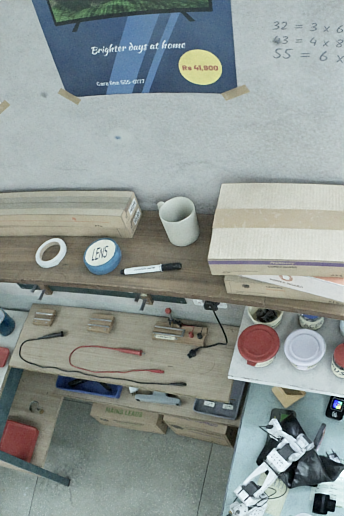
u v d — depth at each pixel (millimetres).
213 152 809
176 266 936
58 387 1793
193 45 567
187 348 1505
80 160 842
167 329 1507
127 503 2200
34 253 968
